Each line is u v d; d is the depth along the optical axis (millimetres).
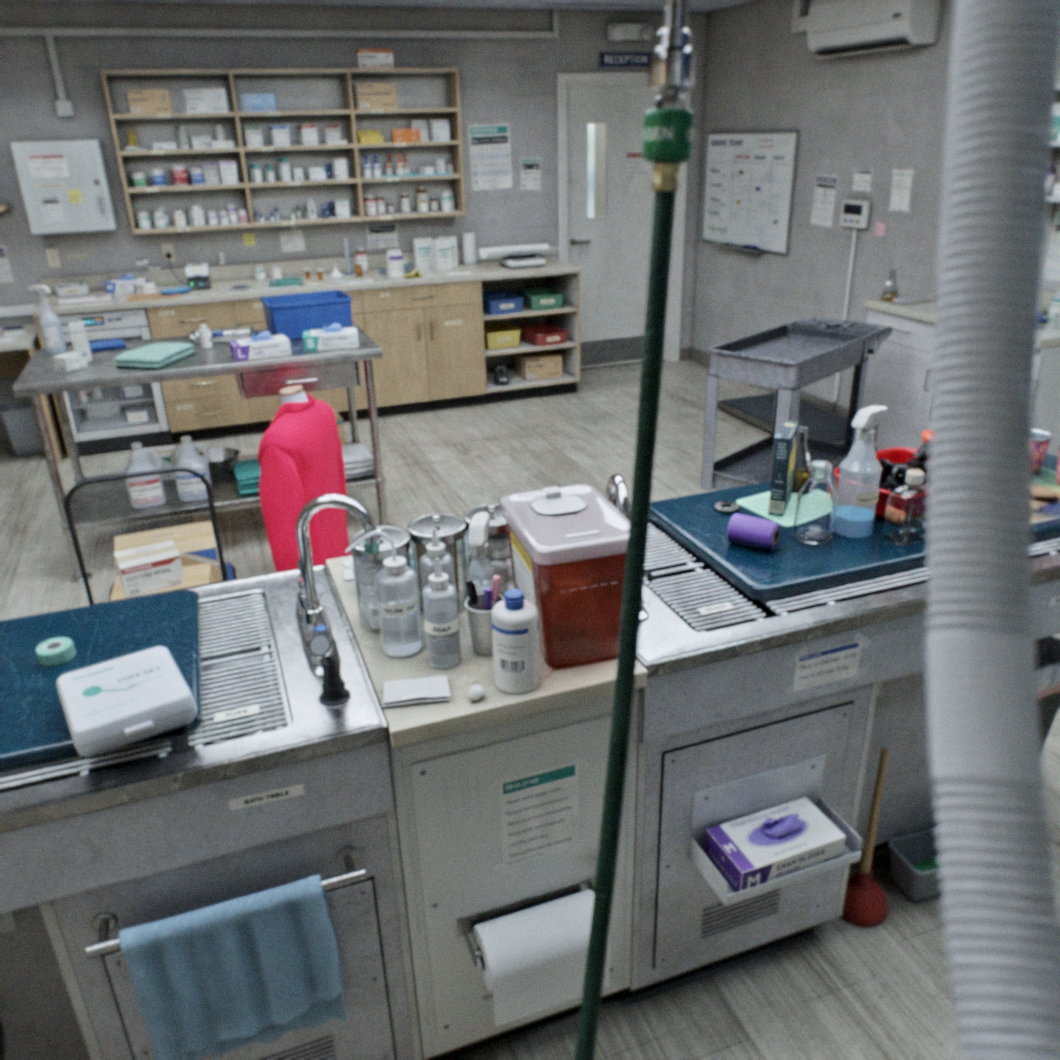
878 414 1879
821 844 1735
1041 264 321
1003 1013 273
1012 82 311
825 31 5080
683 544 2008
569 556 1452
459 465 5231
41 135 5354
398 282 5800
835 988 2004
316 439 3546
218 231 5882
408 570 1578
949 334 330
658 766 1689
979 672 310
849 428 4516
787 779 1819
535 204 6544
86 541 4373
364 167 5894
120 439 5616
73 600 3810
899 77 4893
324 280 5899
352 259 6219
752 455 4641
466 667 1575
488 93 6143
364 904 1557
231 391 5705
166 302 5367
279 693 1527
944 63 4599
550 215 6613
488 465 5218
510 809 1592
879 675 1793
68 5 5167
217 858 1423
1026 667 310
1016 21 309
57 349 4113
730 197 6546
